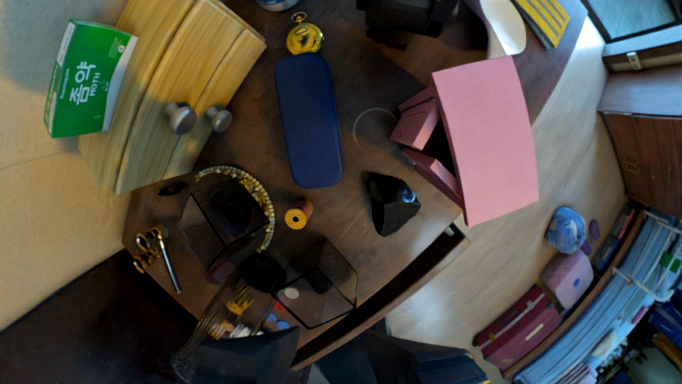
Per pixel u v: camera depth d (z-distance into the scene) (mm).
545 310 894
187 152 277
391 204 268
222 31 178
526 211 1013
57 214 202
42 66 86
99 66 118
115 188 189
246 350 76
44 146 138
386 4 132
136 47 141
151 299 416
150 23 134
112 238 388
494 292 1161
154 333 360
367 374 1234
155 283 455
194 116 198
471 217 129
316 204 311
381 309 363
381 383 99
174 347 368
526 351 989
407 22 143
